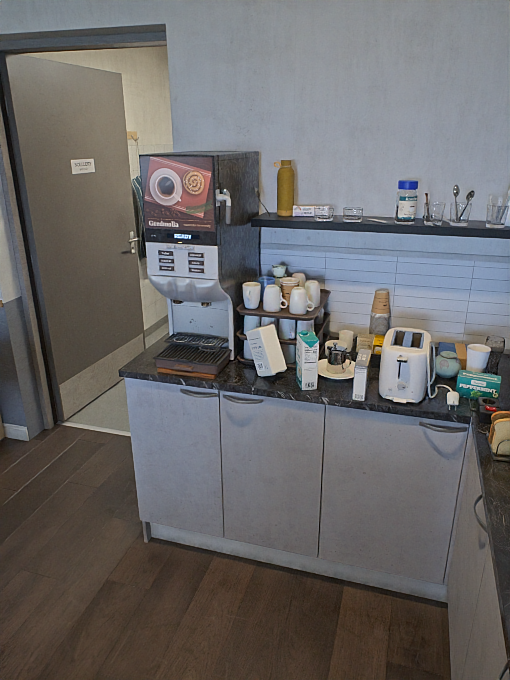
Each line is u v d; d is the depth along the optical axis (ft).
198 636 6.373
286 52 6.677
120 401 12.015
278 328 6.796
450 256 6.947
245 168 6.604
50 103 9.632
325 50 6.543
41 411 10.742
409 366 5.675
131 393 6.838
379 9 6.228
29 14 7.444
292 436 6.368
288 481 6.622
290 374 6.586
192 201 5.821
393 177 6.839
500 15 5.920
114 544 7.810
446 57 6.207
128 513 8.451
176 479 7.142
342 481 6.392
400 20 6.207
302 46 6.601
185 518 7.350
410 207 6.317
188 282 6.159
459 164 6.568
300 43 6.595
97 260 11.499
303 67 6.682
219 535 7.281
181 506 7.292
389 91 6.502
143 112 14.375
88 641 6.311
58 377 10.751
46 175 9.755
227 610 6.722
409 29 6.214
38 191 9.614
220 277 6.138
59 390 10.829
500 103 6.217
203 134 7.344
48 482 9.209
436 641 6.307
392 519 6.381
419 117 6.510
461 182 6.633
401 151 6.703
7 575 7.260
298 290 6.537
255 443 6.560
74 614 6.668
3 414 10.436
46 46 8.010
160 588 7.049
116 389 12.584
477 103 6.283
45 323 10.290
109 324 12.211
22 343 10.004
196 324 6.986
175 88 7.230
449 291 7.122
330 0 6.338
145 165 5.828
